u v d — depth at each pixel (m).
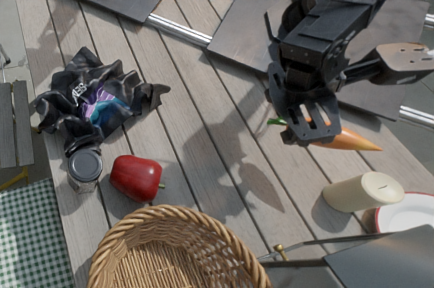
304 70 0.366
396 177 0.550
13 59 1.650
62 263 0.707
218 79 0.654
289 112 0.429
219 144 0.582
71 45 0.704
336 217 0.518
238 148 0.578
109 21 0.739
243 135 0.591
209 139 0.587
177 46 0.699
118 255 0.463
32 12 0.756
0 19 1.795
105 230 0.510
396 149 0.575
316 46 0.325
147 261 0.481
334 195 0.512
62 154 0.575
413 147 1.387
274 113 0.613
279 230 0.508
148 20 0.725
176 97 0.633
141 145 0.583
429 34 1.683
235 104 0.627
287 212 0.522
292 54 0.354
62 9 0.760
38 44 0.706
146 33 0.719
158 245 0.489
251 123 0.603
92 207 0.528
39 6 0.766
